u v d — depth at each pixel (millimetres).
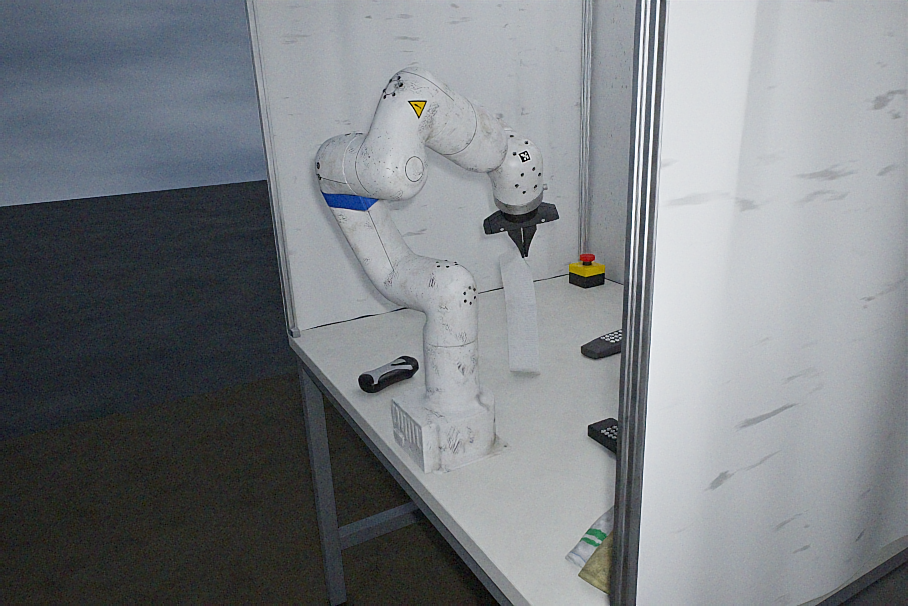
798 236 497
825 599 716
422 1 1431
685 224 427
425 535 1953
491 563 734
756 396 525
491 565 735
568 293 1660
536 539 762
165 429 2662
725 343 482
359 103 1415
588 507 816
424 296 882
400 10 1409
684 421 480
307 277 1462
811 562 638
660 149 417
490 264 1696
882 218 538
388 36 1412
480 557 758
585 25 1624
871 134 506
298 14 1311
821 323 545
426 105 760
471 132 823
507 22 1537
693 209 427
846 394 585
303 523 2034
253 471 2331
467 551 789
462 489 864
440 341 888
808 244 507
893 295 575
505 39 1548
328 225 1455
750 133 437
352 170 779
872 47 481
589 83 1669
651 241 429
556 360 1257
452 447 901
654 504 488
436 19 1458
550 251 1779
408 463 931
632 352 465
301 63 1339
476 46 1517
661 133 414
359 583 1773
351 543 1642
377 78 1425
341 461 2369
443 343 887
